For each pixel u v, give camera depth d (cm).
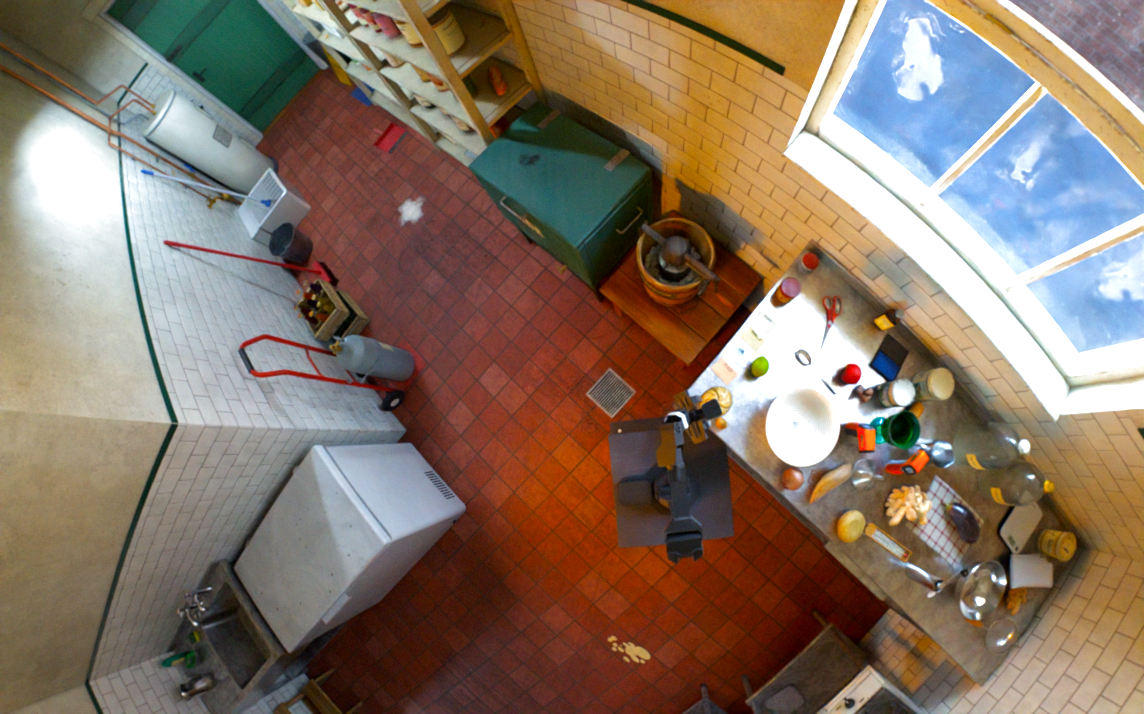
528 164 162.4
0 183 63.6
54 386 60.4
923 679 115.9
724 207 154.3
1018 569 89.0
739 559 197.6
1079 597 73.6
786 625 185.3
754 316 130.7
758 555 196.1
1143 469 48.8
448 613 220.3
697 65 97.8
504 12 125.7
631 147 167.7
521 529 221.6
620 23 102.1
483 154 167.7
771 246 150.2
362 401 226.4
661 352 224.0
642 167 152.9
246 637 173.6
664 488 130.5
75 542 74.4
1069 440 72.2
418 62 141.9
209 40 224.2
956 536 103.1
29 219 72.6
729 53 85.7
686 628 195.7
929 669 117.4
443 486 224.1
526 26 134.0
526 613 212.6
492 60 174.3
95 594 88.9
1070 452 73.6
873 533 109.7
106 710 95.9
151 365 101.9
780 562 192.9
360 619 229.5
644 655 196.6
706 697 170.8
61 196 93.4
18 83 87.0
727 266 178.9
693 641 193.5
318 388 195.6
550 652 206.1
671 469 100.9
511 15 128.5
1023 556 90.8
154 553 112.7
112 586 95.9
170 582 129.8
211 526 138.8
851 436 118.1
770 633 186.2
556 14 116.4
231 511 146.3
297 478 157.6
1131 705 37.1
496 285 248.5
